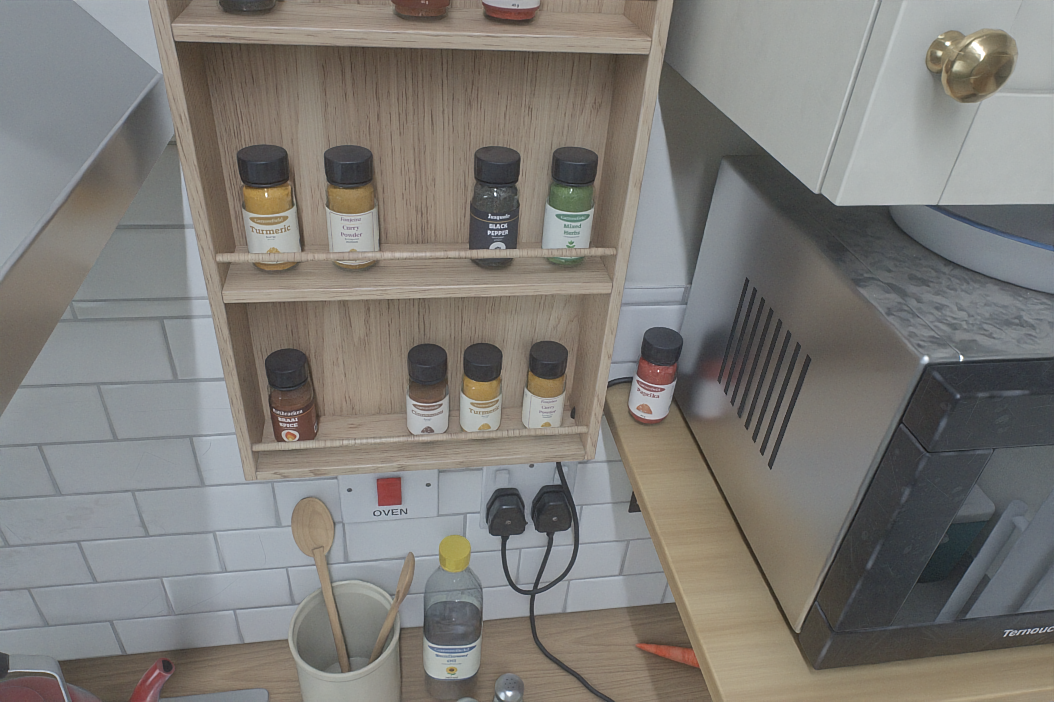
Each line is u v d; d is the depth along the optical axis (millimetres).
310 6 566
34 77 454
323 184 664
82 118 467
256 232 622
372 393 807
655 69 567
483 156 628
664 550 660
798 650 585
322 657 985
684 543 665
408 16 560
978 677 576
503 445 795
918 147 378
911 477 442
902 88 358
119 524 870
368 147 650
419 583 1015
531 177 690
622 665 1046
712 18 525
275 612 1006
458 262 685
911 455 441
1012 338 451
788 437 579
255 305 723
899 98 361
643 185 725
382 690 893
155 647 1009
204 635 1010
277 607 1002
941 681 571
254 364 755
